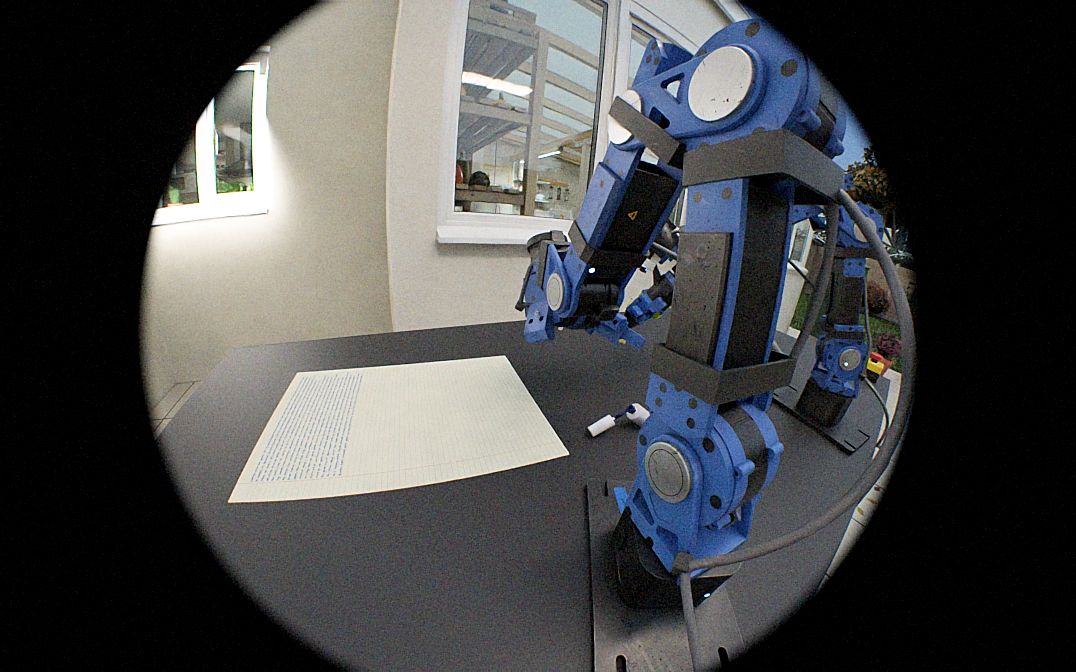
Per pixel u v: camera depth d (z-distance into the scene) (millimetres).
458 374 535
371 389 459
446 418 416
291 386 430
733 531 178
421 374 522
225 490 229
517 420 428
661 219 246
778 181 133
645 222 248
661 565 167
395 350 599
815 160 102
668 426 179
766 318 155
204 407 334
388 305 1893
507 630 173
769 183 139
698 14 929
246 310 1448
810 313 144
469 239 855
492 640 165
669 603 178
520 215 995
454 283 931
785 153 96
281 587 164
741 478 131
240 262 1345
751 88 97
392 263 817
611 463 358
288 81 1112
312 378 462
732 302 136
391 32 1240
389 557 217
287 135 1233
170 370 1268
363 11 1115
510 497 300
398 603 181
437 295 919
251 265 1385
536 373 565
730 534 176
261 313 1502
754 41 92
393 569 207
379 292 1834
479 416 429
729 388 139
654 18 852
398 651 146
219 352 1426
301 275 1557
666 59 150
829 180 108
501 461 349
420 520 259
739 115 107
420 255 847
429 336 682
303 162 1335
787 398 502
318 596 168
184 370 1324
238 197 1261
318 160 1371
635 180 211
